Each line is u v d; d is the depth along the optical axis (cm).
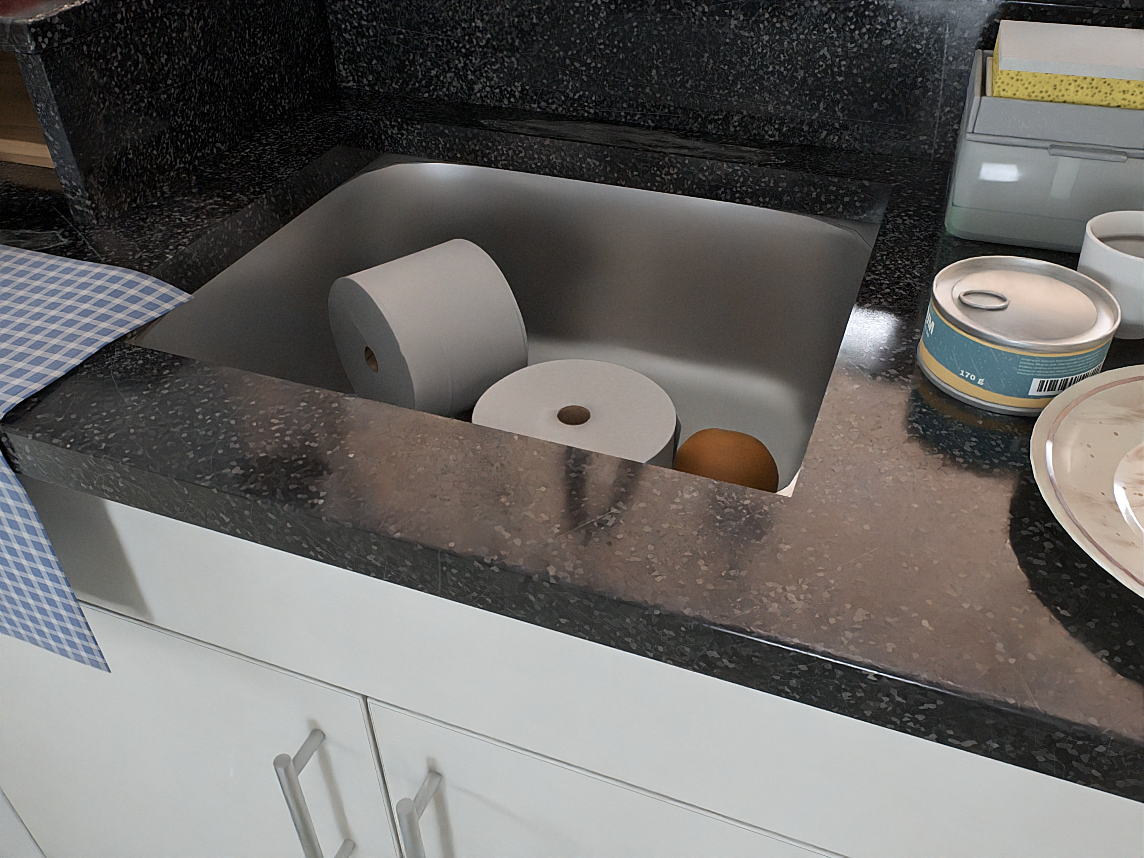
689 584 38.7
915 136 69.9
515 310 72.2
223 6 70.9
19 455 48.3
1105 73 53.4
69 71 60.0
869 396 48.2
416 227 82.1
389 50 81.3
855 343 52.0
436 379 69.4
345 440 46.2
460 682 53.2
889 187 67.6
